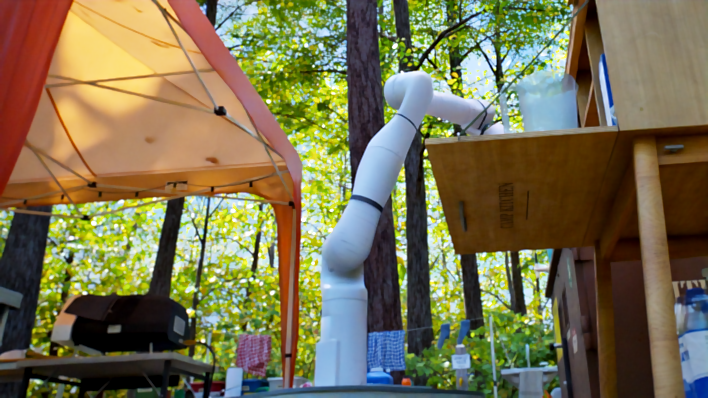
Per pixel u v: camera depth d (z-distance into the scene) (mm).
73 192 5161
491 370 11928
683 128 1296
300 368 15563
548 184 1530
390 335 7168
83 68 4583
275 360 15246
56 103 4731
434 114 1861
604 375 1792
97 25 4176
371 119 10369
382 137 1633
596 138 1320
